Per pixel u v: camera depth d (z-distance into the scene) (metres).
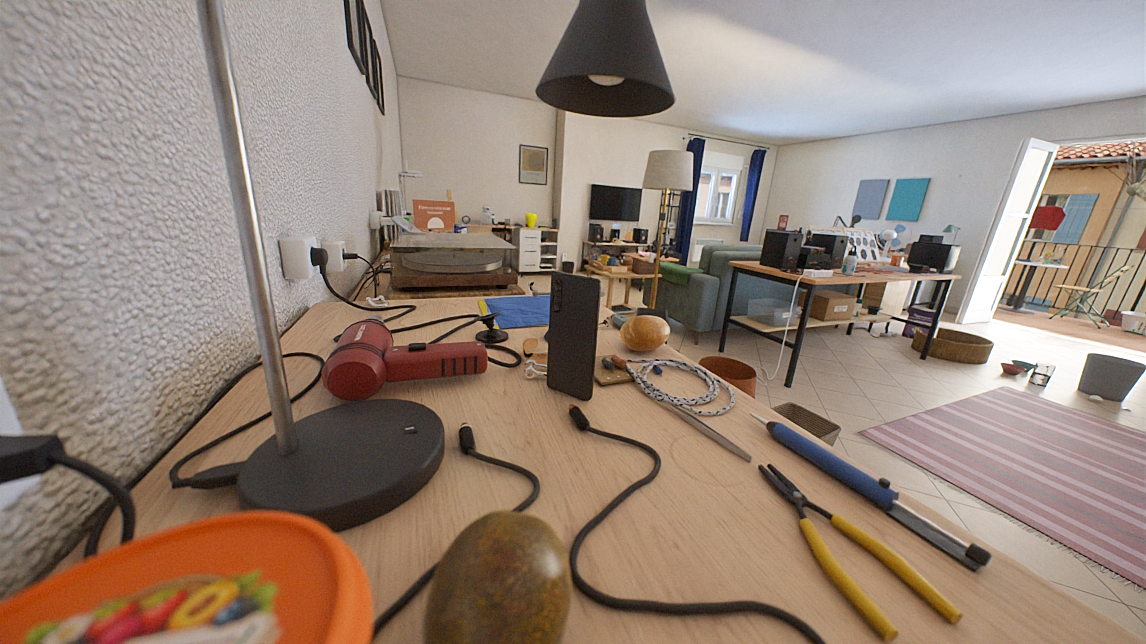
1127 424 2.218
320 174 0.884
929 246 2.917
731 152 6.677
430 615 0.159
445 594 0.159
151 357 0.320
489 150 5.036
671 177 2.453
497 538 0.172
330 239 0.947
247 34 0.535
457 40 3.317
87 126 0.269
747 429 0.408
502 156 5.125
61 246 0.246
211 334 0.409
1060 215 4.980
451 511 0.275
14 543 0.210
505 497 0.292
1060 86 3.421
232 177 0.231
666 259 4.897
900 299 3.729
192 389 0.372
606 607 0.217
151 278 0.324
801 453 0.363
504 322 0.694
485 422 0.388
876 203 5.567
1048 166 4.019
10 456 0.152
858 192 5.789
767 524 0.283
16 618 0.101
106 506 0.269
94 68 0.278
